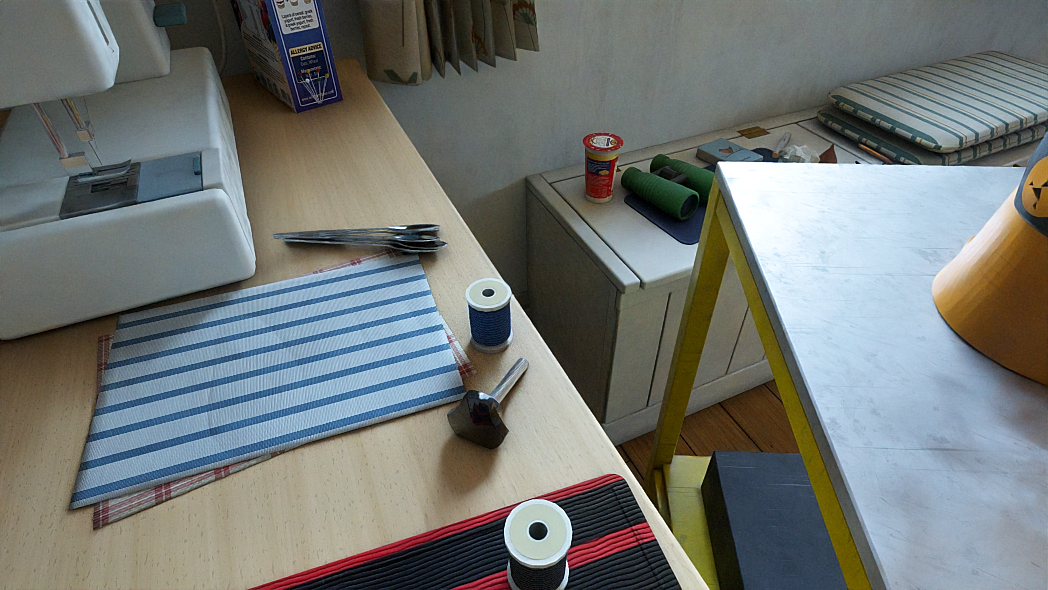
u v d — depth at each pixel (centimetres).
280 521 30.3
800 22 119.2
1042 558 28.9
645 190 101.7
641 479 113.8
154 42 54.5
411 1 74.2
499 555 28.6
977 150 112.7
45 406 36.1
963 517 30.5
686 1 104.8
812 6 118.0
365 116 68.0
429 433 34.4
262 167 58.9
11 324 38.8
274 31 62.6
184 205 39.4
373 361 38.5
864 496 31.5
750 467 79.7
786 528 73.1
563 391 36.8
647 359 105.1
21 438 34.3
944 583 28.0
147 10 54.0
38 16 31.2
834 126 123.3
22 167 43.3
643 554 28.6
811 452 36.7
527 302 132.2
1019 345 37.5
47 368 38.5
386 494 31.4
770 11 114.3
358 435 34.3
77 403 36.3
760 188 55.7
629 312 94.1
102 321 41.9
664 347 105.1
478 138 103.6
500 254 122.4
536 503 26.1
